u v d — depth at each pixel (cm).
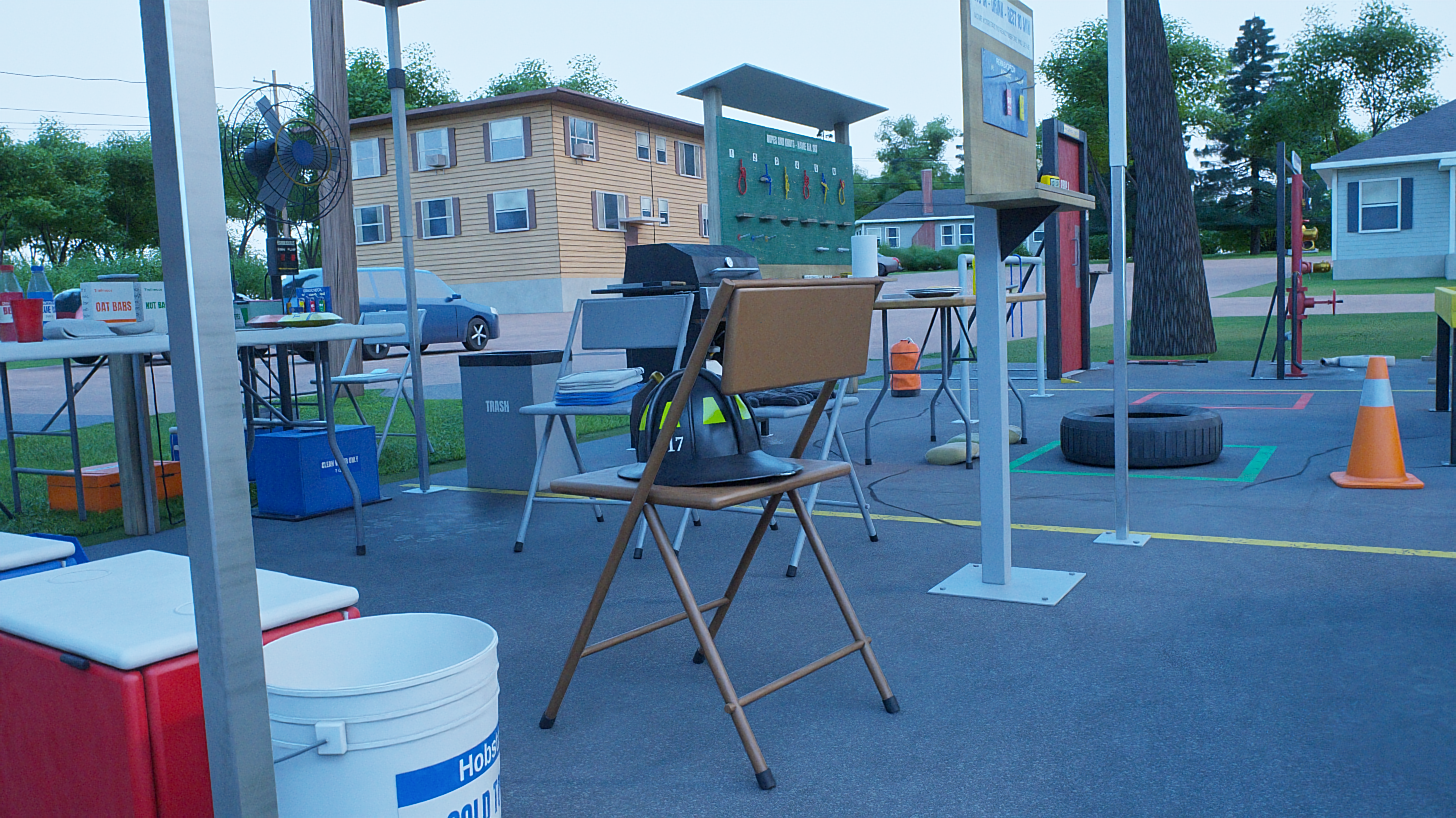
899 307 463.6
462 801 125.4
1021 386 865.6
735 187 708.5
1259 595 265.6
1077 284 987.9
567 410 342.6
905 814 162.2
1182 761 175.6
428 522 408.9
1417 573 278.1
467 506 439.2
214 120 74.3
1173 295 1145.0
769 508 218.1
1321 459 457.9
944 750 184.4
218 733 76.8
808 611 270.2
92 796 143.2
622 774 180.7
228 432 75.5
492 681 131.1
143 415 405.7
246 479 76.8
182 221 72.7
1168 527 344.2
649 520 182.5
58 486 463.2
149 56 72.8
